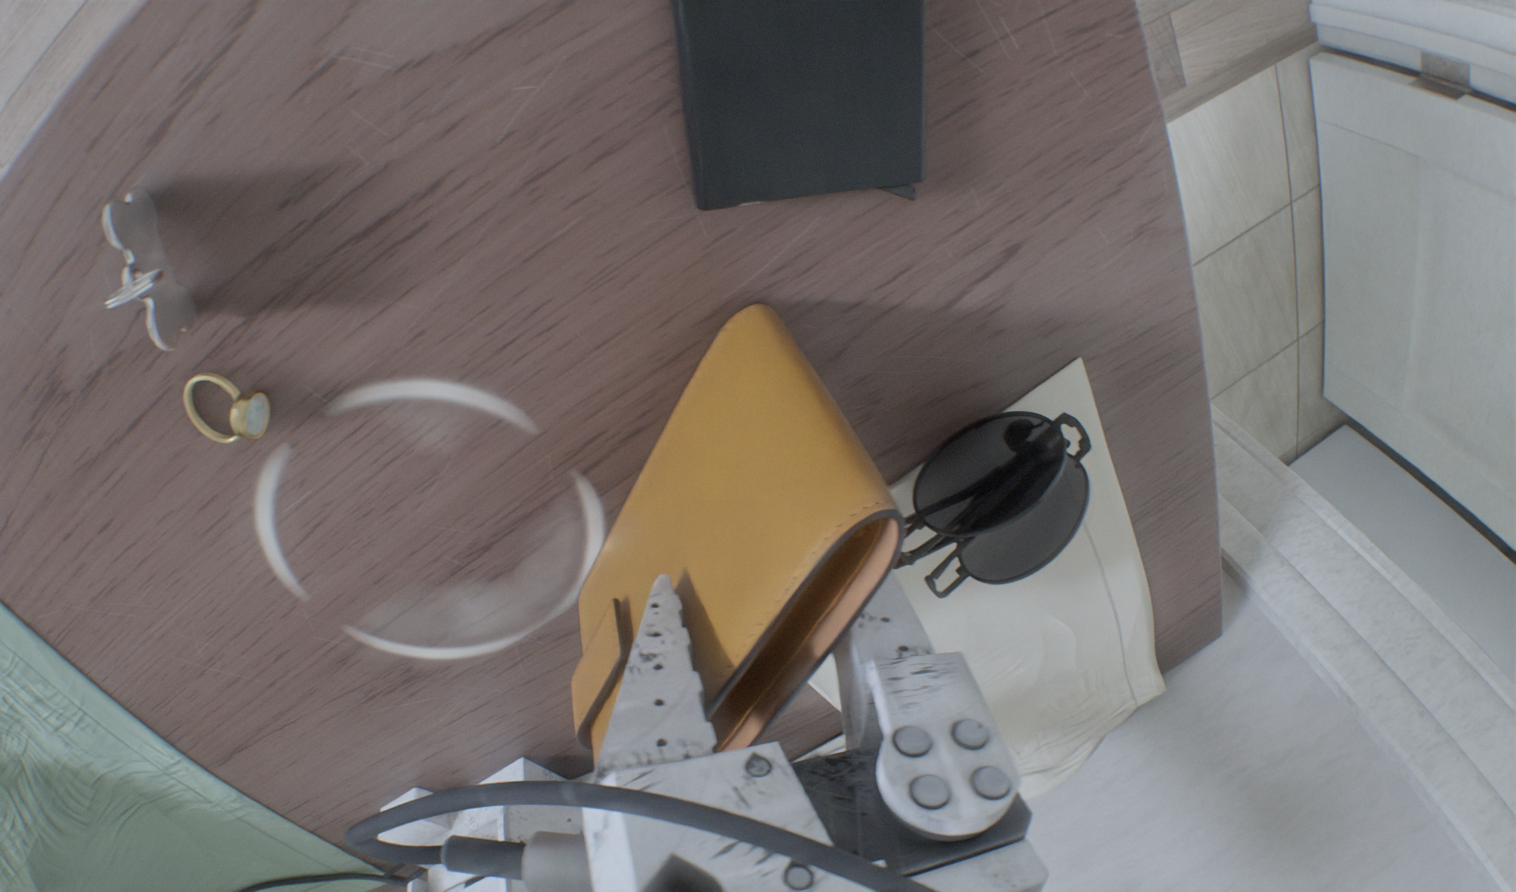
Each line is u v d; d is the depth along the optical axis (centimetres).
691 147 16.3
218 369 16.8
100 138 12.7
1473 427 99.7
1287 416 146.1
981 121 18.2
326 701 24.5
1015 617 30.9
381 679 24.5
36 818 21.4
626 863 9.6
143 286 12.3
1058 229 20.7
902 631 15.0
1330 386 138.6
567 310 18.7
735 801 10.6
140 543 18.9
